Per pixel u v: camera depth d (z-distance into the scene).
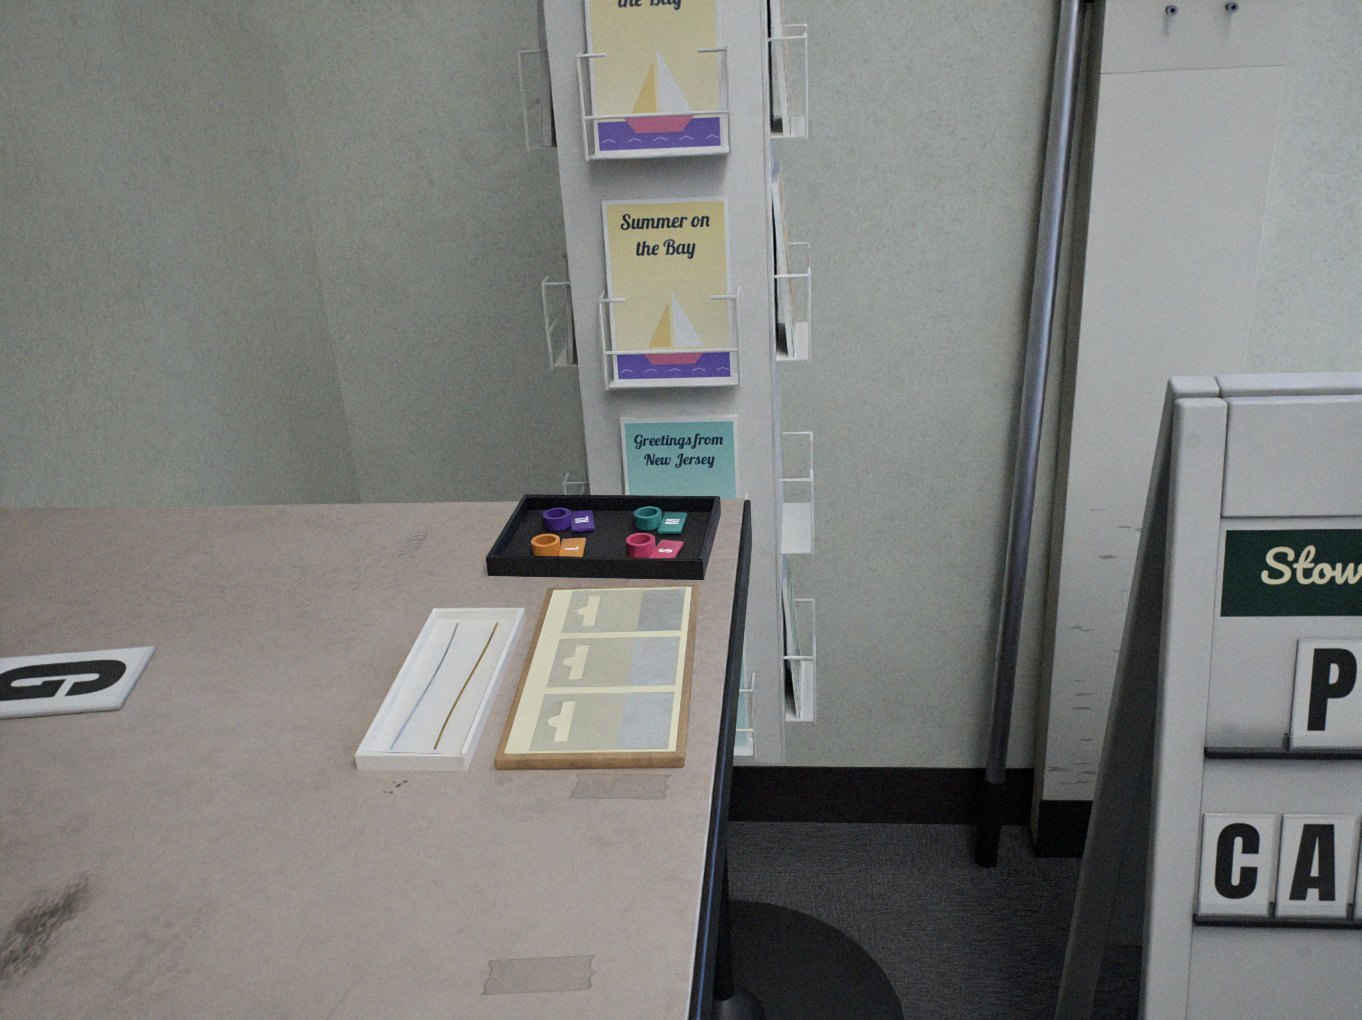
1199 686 0.989
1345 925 1.020
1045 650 1.700
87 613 0.708
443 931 0.468
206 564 0.756
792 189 1.484
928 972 1.602
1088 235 1.408
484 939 0.463
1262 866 1.021
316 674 0.636
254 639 0.671
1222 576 0.969
